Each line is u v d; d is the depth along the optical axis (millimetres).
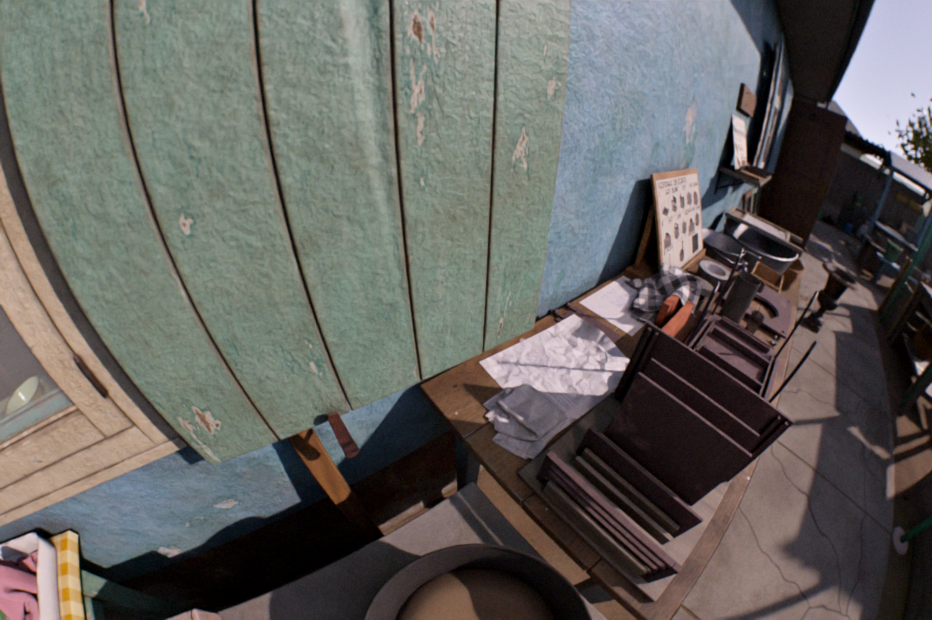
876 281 2430
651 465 405
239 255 243
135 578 363
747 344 630
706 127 971
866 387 1235
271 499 546
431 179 312
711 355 593
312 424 393
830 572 525
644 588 298
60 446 199
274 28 162
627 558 311
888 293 1806
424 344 433
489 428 540
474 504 445
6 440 134
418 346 429
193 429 288
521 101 314
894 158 2148
